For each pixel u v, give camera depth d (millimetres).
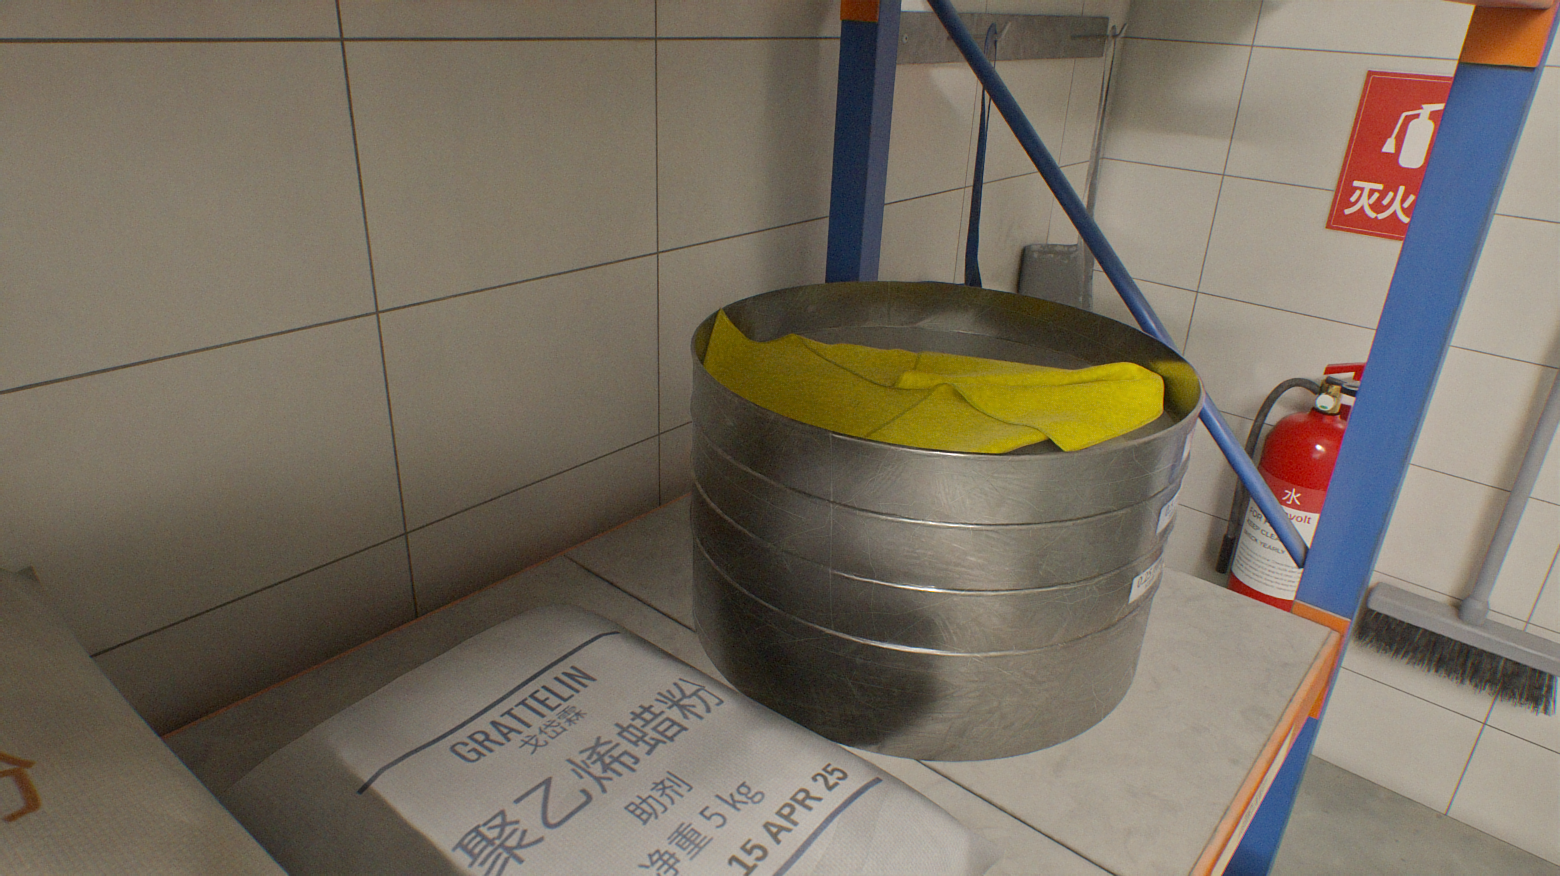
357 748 582
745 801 553
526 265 871
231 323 693
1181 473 714
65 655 457
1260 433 1716
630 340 995
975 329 978
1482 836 1660
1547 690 1475
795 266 1166
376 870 523
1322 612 899
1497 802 1640
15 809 333
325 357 753
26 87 567
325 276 735
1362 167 1501
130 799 356
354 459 798
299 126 689
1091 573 670
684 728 604
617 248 946
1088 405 787
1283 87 1541
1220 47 1582
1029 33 1411
